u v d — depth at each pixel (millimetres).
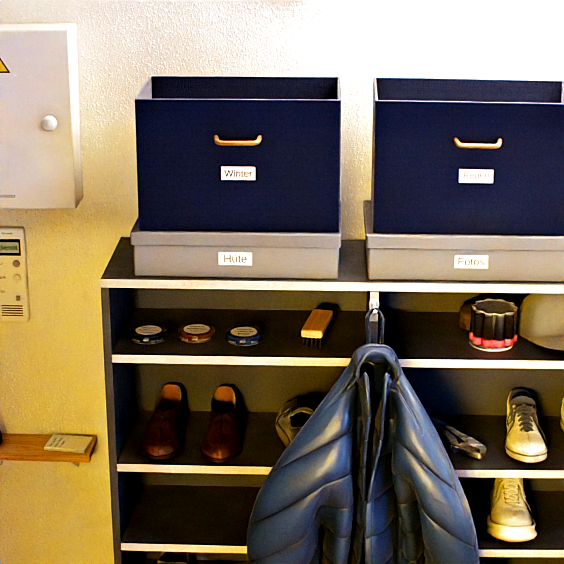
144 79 3139
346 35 3088
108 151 3197
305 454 2884
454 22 3069
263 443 3207
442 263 2943
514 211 2907
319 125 2867
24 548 3547
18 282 3283
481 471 3077
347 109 3143
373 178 2919
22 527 3527
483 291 2940
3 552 3554
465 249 2932
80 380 3386
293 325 3186
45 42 3018
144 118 2873
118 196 3231
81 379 3385
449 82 3070
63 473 3471
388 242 2927
